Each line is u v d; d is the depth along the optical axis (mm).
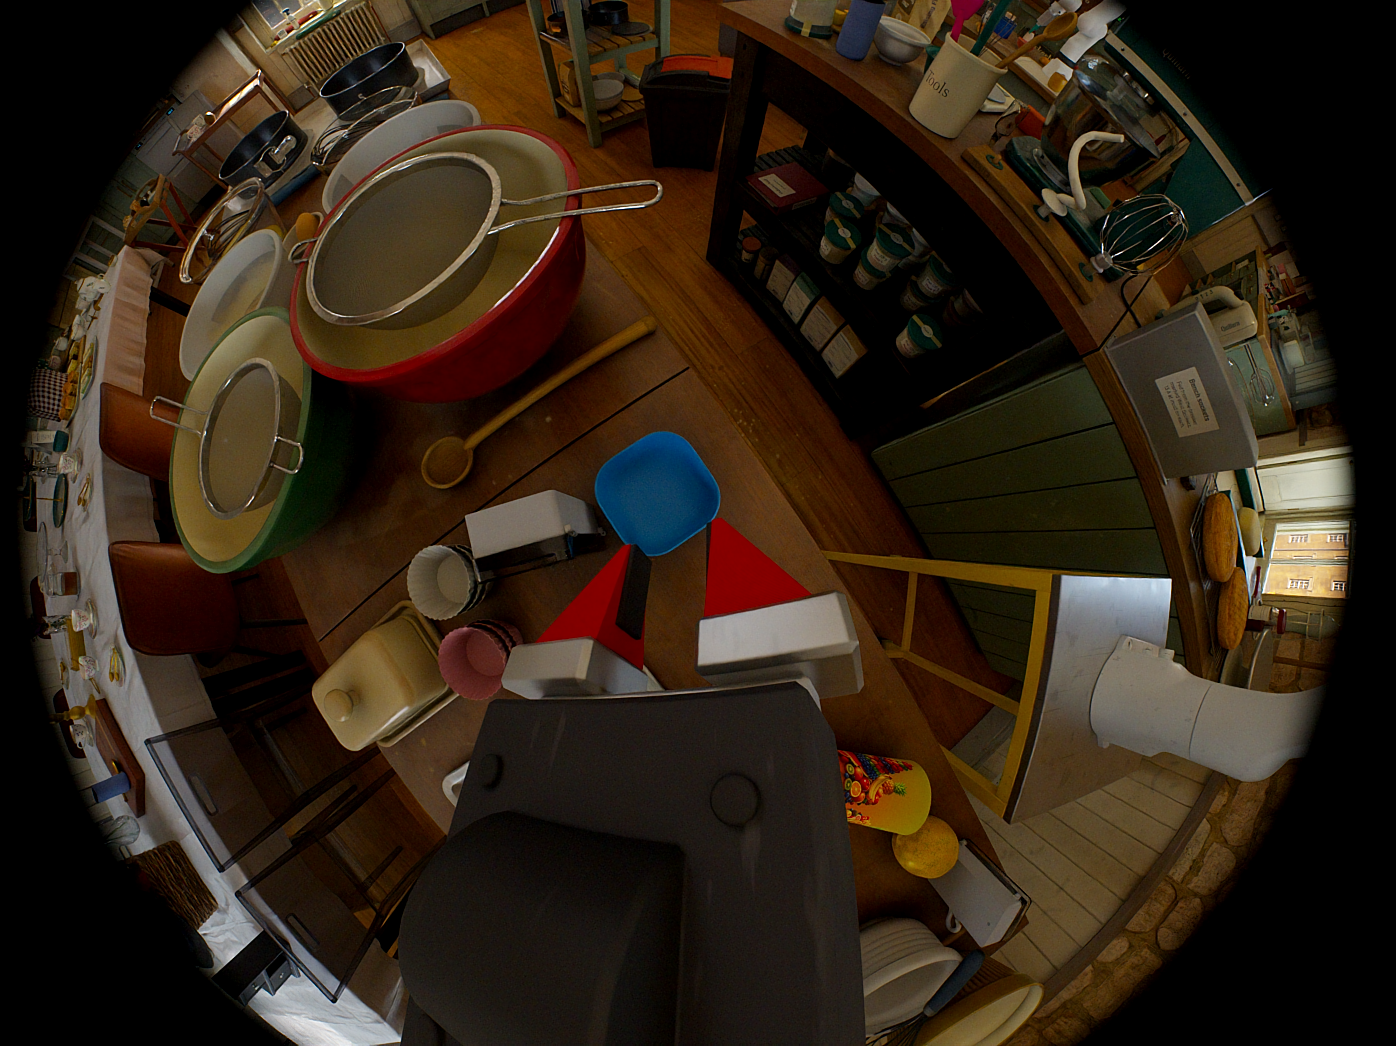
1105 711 293
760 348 1353
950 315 871
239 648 890
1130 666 287
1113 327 394
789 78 531
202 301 241
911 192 543
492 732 57
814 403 1343
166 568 564
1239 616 306
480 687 269
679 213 1397
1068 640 321
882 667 331
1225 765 129
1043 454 602
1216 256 1379
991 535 877
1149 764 566
